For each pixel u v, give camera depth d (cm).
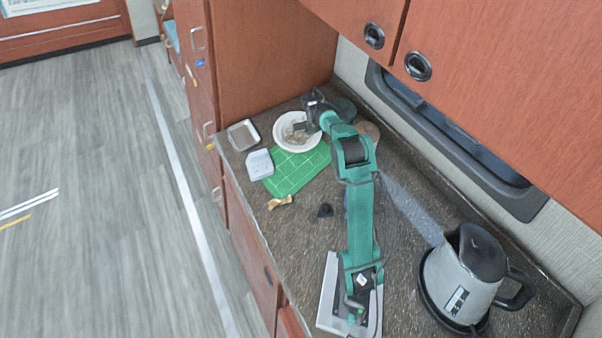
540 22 41.3
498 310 78.4
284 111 129.1
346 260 68.9
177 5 128.7
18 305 135.9
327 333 72.0
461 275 68.6
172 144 211.0
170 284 146.6
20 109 225.0
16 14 243.0
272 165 105.0
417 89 61.8
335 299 76.2
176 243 161.3
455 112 55.6
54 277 145.1
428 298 78.1
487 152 98.0
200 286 147.0
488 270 67.0
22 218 164.9
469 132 56.5
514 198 84.3
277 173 104.7
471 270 67.0
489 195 90.6
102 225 165.4
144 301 140.6
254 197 97.4
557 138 42.7
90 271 148.2
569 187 42.9
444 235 73.2
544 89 42.7
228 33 99.9
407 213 97.3
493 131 50.4
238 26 101.1
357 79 132.2
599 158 39.3
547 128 43.5
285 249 85.9
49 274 145.9
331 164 109.8
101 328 132.0
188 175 193.3
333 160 71.2
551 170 44.3
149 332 132.2
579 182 41.7
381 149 117.0
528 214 82.1
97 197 177.4
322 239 88.8
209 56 103.0
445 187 102.4
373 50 70.0
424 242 90.5
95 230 163.1
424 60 58.3
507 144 48.9
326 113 87.0
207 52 102.4
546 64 41.8
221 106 112.9
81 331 130.7
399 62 64.2
